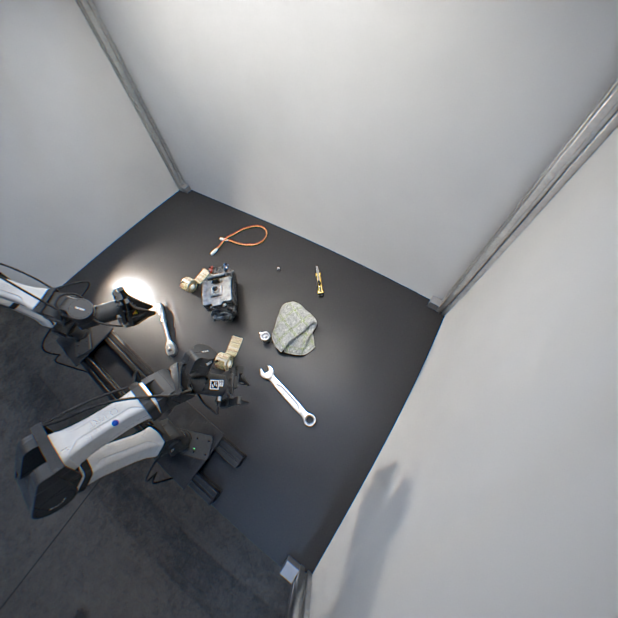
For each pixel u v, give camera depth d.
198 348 0.543
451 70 0.399
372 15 0.396
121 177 1.083
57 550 1.214
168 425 0.602
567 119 0.356
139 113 0.994
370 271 1.026
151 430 0.557
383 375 0.818
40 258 0.953
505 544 0.168
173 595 1.120
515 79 0.359
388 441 0.691
